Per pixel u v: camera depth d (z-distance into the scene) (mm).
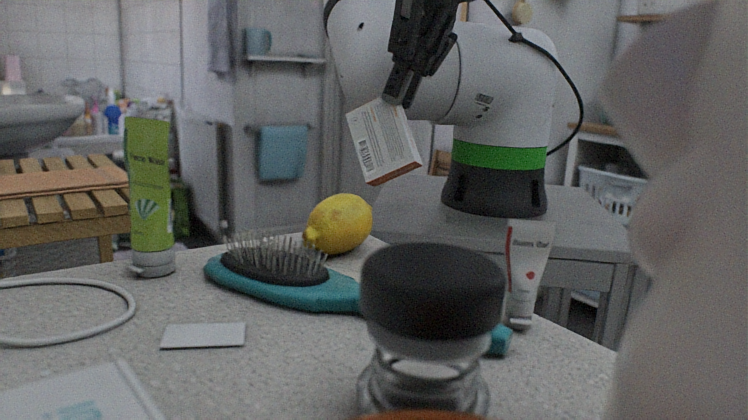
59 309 350
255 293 379
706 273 157
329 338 335
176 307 364
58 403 194
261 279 382
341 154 2966
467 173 746
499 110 701
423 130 2277
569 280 638
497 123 709
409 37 506
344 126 2910
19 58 3984
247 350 315
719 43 146
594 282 634
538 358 322
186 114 3024
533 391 289
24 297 364
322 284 381
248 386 281
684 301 164
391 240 652
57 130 1875
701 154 160
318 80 2878
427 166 2283
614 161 2410
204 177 2906
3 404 191
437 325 213
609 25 2328
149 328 334
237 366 298
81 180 865
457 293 212
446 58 648
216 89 2801
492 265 240
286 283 376
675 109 166
